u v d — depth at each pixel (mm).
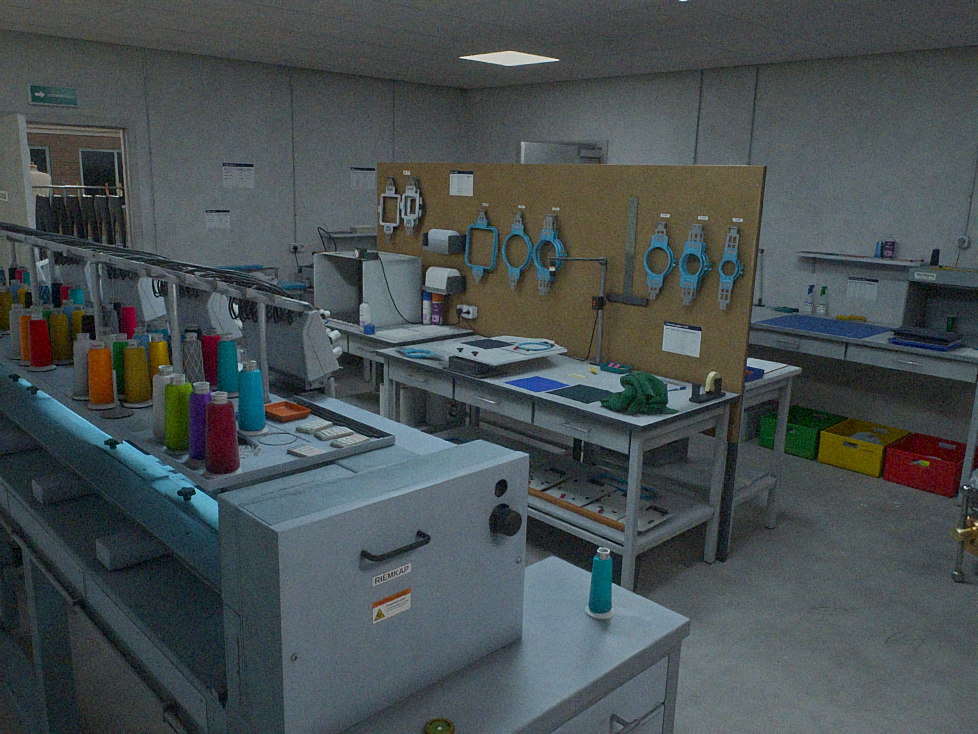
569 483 4053
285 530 1031
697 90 6478
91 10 4693
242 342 7112
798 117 5922
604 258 4113
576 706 1278
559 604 1533
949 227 5305
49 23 5161
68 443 2112
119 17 4891
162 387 1323
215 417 1171
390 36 5291
